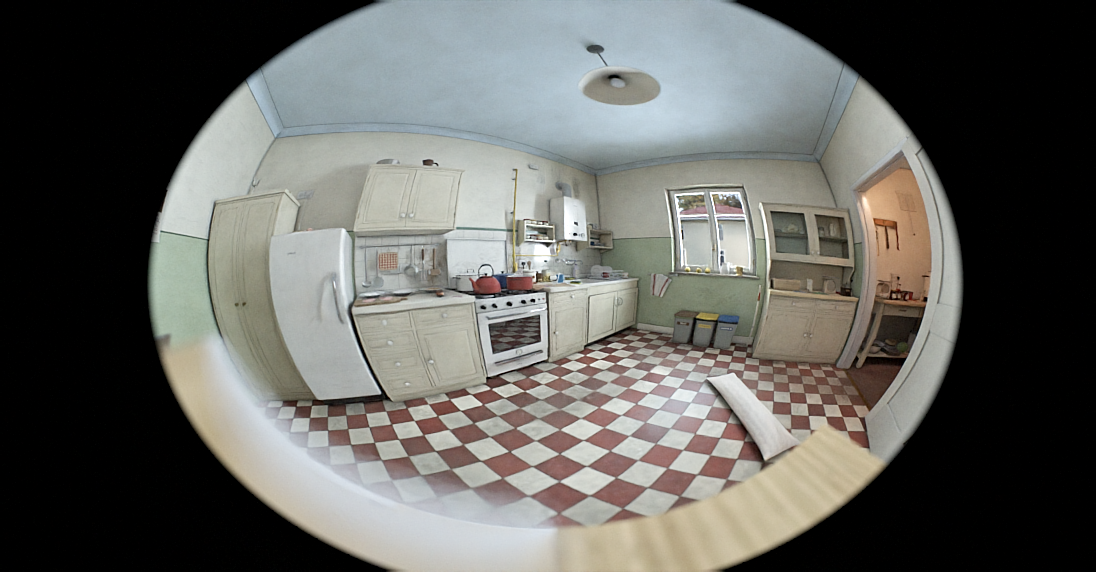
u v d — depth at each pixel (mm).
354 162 959
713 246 2205
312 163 625
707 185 2005
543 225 2364
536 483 456
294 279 563
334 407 629
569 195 2516
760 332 1465
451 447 671
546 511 247
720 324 1903
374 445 463
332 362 713
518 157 2136
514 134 1765
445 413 1013
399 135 1139
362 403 830
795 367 963
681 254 2530
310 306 651
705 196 2116
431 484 318
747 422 575
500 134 1732
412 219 1300
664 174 2334
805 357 969
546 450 743
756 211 1613
